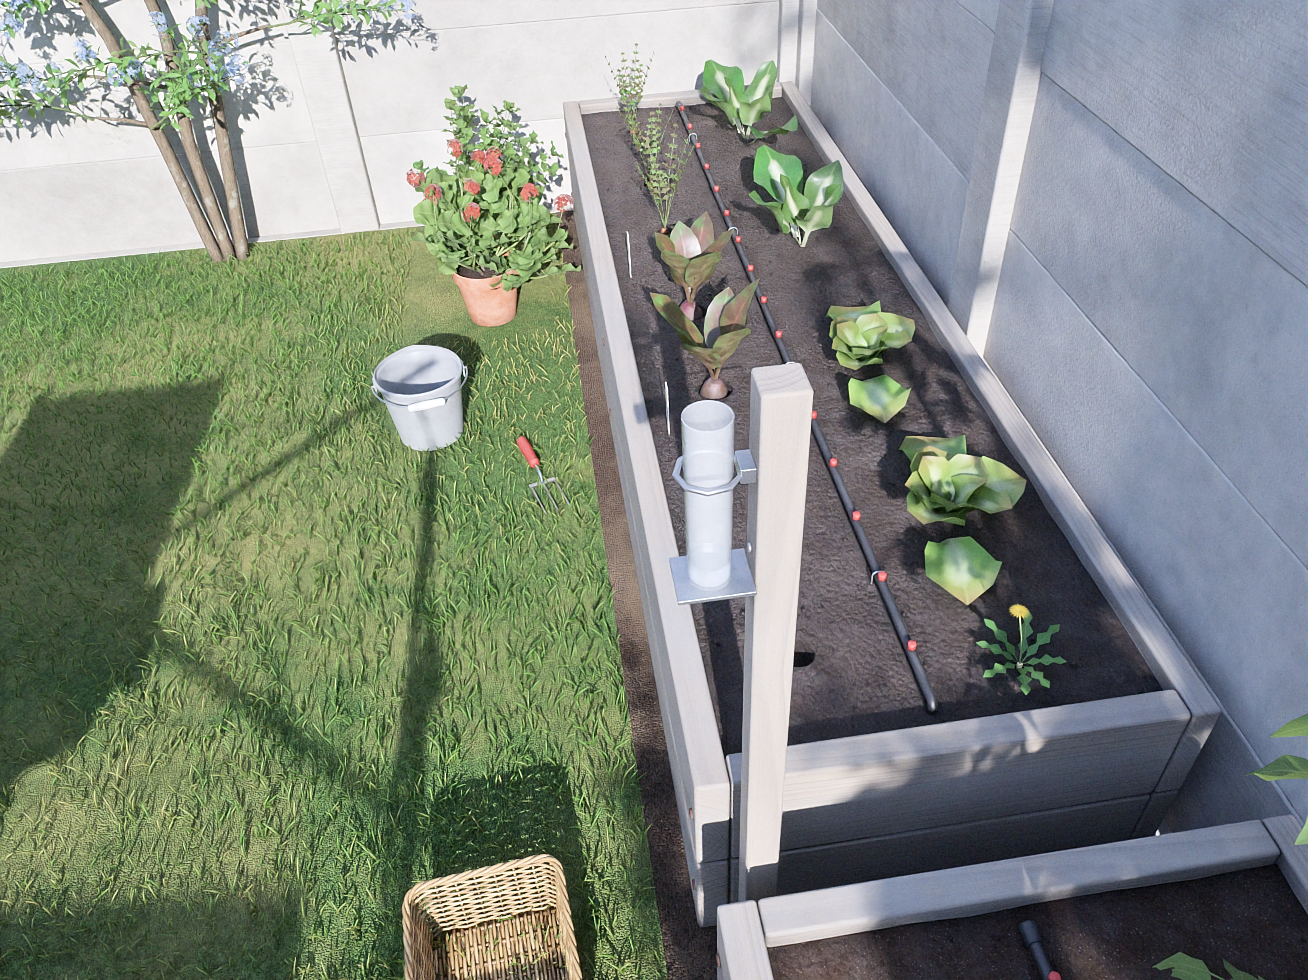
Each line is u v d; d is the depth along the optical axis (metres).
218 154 3.297
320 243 3.435
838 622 1.605
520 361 2.854
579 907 1.663
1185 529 1.577
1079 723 1.414
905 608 1.621
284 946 1.633
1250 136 1.321
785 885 1.572
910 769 1.403
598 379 2.786
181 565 2.301
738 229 2.602
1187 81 1.434
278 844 1.763
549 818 1.787
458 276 2.888
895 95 2.586
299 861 1.744
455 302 3.124
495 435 2.616
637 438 1.930
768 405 0.818
